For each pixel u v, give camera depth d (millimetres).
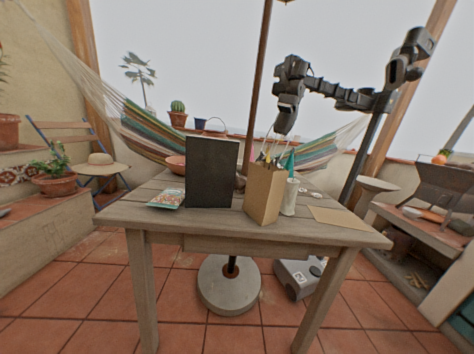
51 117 1225
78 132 1453
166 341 679
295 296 882
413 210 1137
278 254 451
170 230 369
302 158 1618
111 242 1141
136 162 1821
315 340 755
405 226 1071
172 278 948
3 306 716
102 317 727
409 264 1243
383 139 1695
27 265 832
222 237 422
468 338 765
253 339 727
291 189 450
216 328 747
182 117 1680
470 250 793
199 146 384
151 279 512
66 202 997
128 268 971
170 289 886
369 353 736
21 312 705
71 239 1060
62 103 1291
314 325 593
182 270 1007
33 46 1072
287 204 469
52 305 744
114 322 716
